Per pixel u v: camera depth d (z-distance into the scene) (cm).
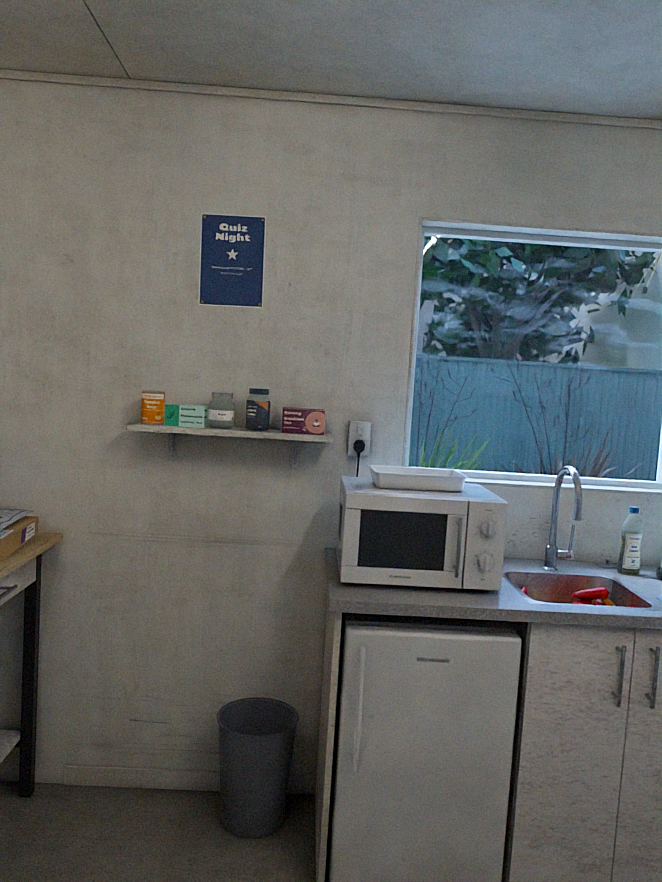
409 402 244.3
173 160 235.2
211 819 236.0
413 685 191.6
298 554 247.1
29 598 236.1
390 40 194.9
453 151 237.8
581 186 240.1
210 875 209.6
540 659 192.8
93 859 213.2
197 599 247.3
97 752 250.6
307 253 239.0
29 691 238.7
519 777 195.3
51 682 248.0
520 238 249.2
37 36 205.7
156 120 234.0
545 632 192.3
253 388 230.9
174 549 245.6
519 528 248.8
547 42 190.6
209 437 242.9
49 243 236.1
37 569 235.8
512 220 240.2
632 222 241.6
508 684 192.4
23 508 242.9
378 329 241.8
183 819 235.1
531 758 195.0
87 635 247.1
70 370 239.7
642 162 240.0
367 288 240.6
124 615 246.9
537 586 230.6
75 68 226.1
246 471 244.2
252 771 223.7
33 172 234.2
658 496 249.5
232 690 250.3
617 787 196.4
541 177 239.4
